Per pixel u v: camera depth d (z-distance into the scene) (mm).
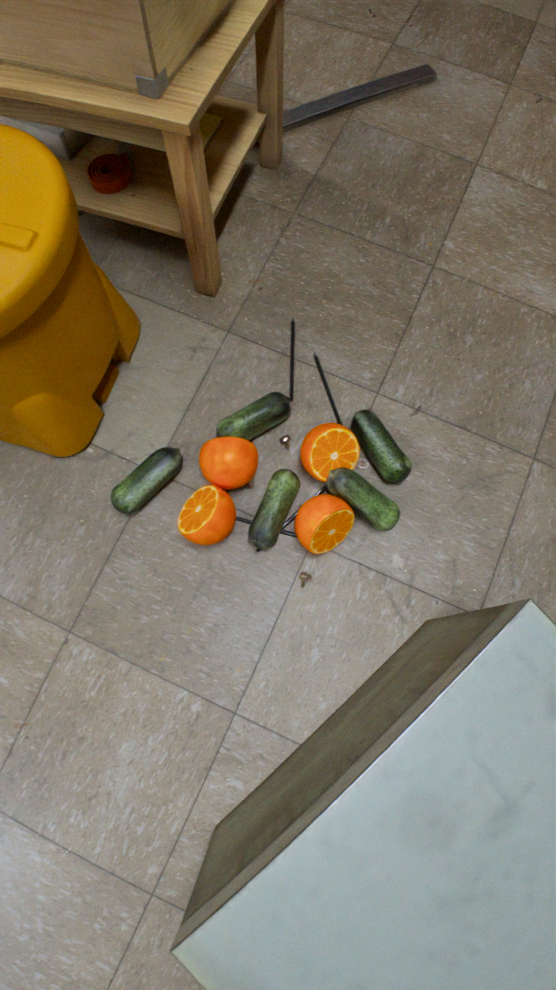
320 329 1052
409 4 1299
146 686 893
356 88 1186
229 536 954
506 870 477
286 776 749
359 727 659
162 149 762
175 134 714
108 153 994
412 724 510
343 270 1085
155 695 890
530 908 468
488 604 926
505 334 1051
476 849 482
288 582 935
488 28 1279
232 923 467
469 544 951
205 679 896
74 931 799
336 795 499
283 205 1124
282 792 685
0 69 712
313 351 1037
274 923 467
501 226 1115
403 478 942
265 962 458
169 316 1059
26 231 632
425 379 1027
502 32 1277
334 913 469
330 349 1042
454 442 997
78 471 982
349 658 905
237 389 1021
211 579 936
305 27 1269
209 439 997
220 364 1034
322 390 1021
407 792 495
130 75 667
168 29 635
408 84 1199
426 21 1281
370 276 1081
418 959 458
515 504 969
